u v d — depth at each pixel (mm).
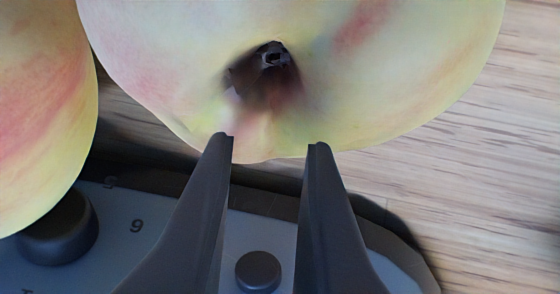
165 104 217
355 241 140
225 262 326
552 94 291
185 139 229
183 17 201
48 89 269
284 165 343
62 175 292
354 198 345
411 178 331
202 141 225
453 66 210
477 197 329
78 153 294
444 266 358
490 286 359
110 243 332
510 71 289
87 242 328
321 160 155
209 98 214
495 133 307
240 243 330
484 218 335
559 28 275
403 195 337
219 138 158
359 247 140
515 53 284
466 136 311
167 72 209
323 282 134
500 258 347
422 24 200
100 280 324
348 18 198
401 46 201
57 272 327
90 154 366
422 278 342
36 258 325
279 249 328
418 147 320
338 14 198
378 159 328
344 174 338
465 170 321
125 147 358
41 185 286
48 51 271
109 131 355
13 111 264
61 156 286
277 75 221
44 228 323
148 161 360
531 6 272
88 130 296
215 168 151
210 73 208
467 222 338
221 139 158
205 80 209
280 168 344
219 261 151
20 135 268
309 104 213
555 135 301
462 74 214
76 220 325
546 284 350
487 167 318
